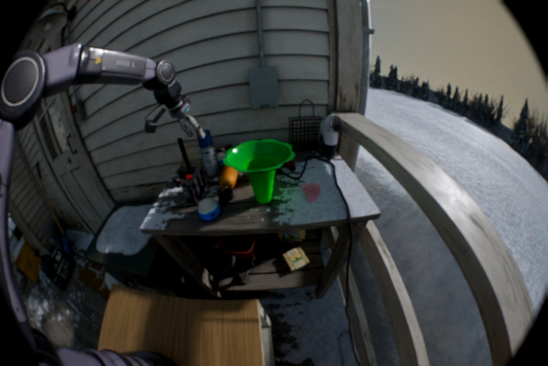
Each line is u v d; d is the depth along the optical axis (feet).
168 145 2.288
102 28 0.757
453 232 0.466
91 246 1.533
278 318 2.501
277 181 1.599
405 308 0.876
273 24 1.387
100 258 1.409
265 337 1.888
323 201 1.337
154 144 2.213
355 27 1.310
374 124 1.609
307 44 1.567
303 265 2.619
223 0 1.112
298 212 1.259
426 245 1.649
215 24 1.319
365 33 1.414
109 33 0.894
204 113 2.031
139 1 0.755
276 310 2.631
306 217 1.213
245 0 1.146
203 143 1.529
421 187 0.715
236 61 1.683
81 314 1.436
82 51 0.195
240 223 1.203
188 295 2.178
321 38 1.514
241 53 1.602
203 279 1.938
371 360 1.083
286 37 1.514
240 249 2.624
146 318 0.980
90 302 1.880
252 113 2.124
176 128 2.130
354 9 1.140
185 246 1.660
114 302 0.996
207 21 1.278
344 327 2.192
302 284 2.423
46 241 2.172
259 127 2.234
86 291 2.072
